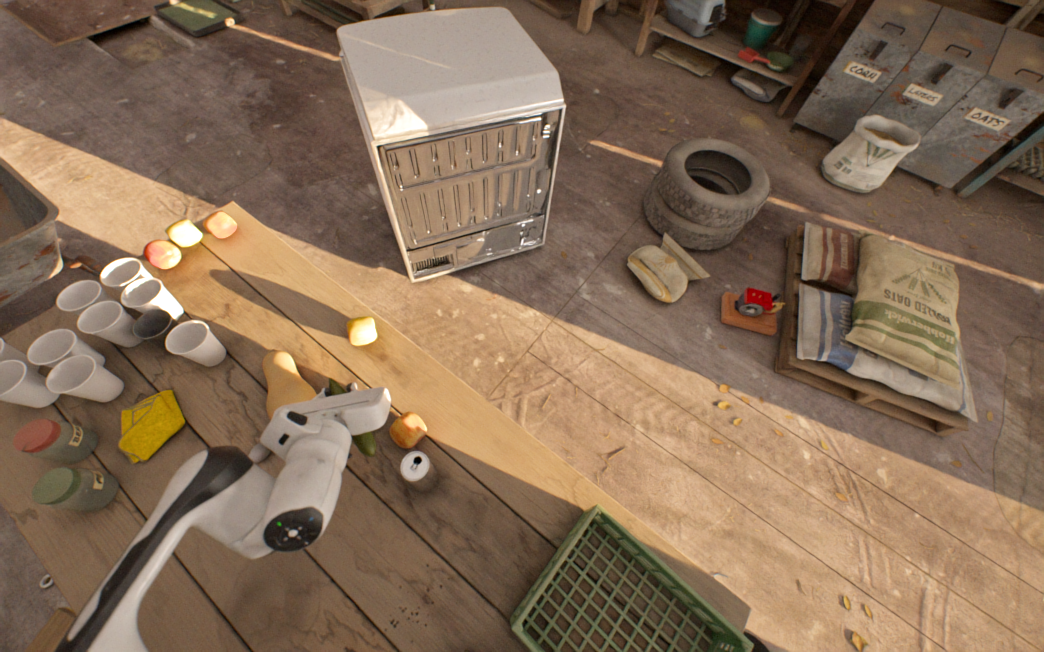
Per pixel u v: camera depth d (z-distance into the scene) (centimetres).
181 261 121.0
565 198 256.3
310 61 316.3
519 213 203.1
